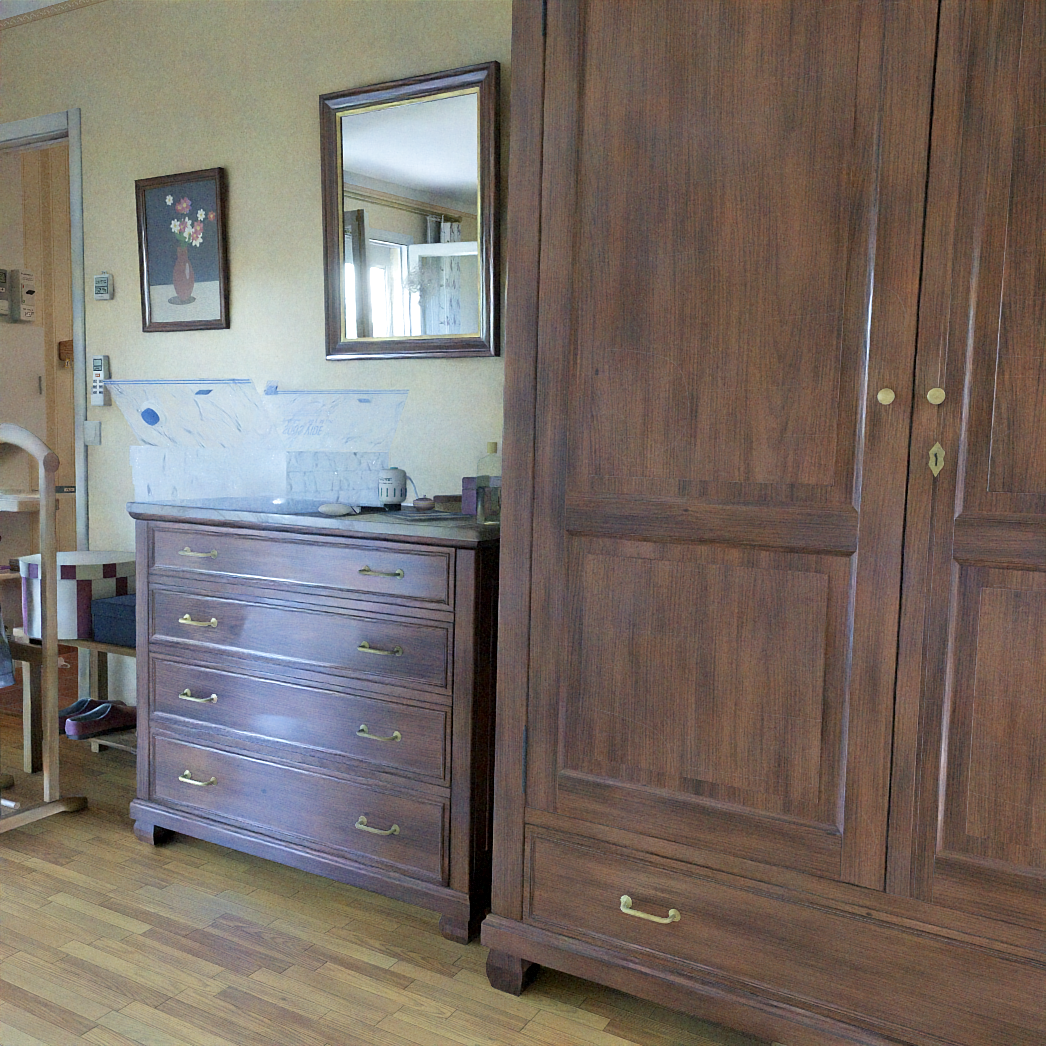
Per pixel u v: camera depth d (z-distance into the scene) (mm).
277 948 1977
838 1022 1524
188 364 2943
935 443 1403
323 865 2158
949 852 1434
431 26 2446
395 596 2024
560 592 1718
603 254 1641
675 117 1565
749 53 1501
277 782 2225
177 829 2385
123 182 3029
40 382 4149
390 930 2058
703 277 1558
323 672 2137
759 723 1559
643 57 1585
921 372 1406
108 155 3054
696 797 1623
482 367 2435
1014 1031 1403
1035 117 1321
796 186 1479
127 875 2288
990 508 1380
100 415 3153
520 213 1710
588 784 1715
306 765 2178
